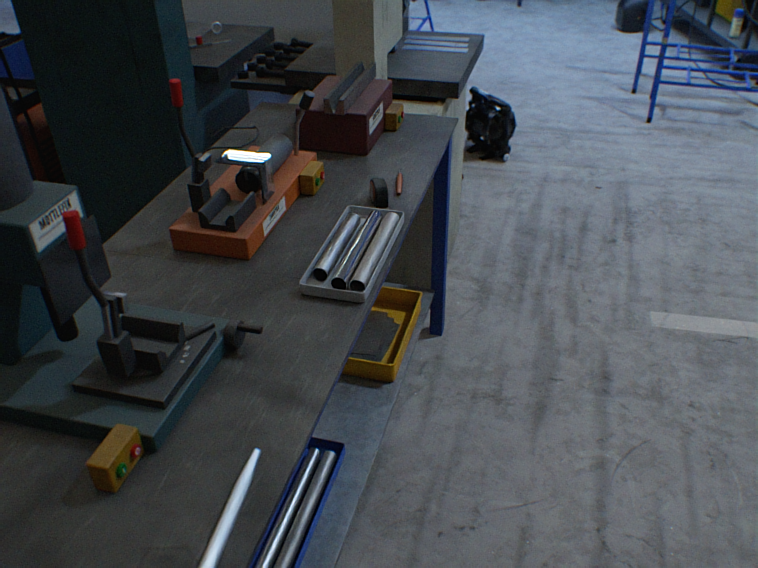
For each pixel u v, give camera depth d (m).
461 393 2.531
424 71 2.590
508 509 2.124
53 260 1.162
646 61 5.439
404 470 2.252
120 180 2.944
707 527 2.059
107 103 2.743
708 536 2.035
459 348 2.732
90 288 1.104
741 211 3.543
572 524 2.077
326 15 3.248
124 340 1.181
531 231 3.428
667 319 2.851
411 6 6.918
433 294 2.667
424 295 2.646
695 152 4.109
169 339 1.282
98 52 2.624
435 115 2.455
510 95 4.912
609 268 3.156
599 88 4.987
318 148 2.134
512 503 2.141
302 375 1.328
